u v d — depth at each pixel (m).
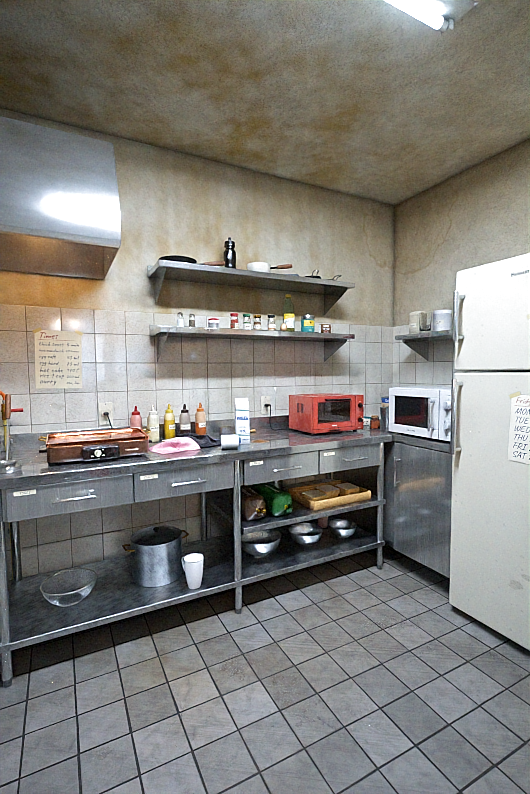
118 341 2.131
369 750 1.227
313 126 2.004
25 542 1.982
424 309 2.777
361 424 2.403
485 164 2.346
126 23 1.402
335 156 2.287
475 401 1.752
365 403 2.954
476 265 2.422
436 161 2.353
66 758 1.213
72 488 1.534
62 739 1.274
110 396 2.128
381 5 1.343
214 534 2.451
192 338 2.317
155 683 1.500
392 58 1.572
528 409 1.553
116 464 1.612
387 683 1.489
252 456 1.872
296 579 2.238
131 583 1.891
